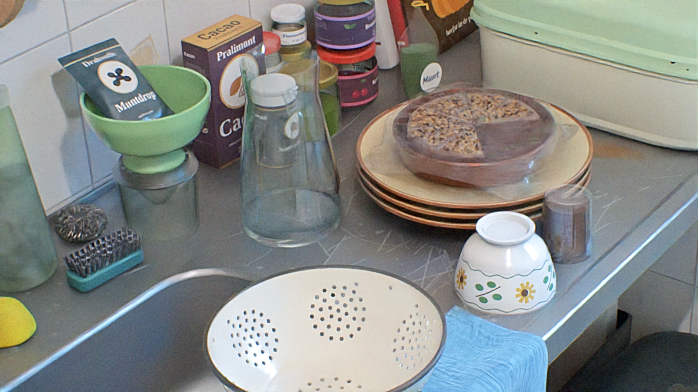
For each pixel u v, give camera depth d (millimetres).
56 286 1573
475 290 1497
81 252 1576
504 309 1491
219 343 1295
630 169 1746
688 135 1754
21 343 1482
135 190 1747
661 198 1685
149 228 1670
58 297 1554
